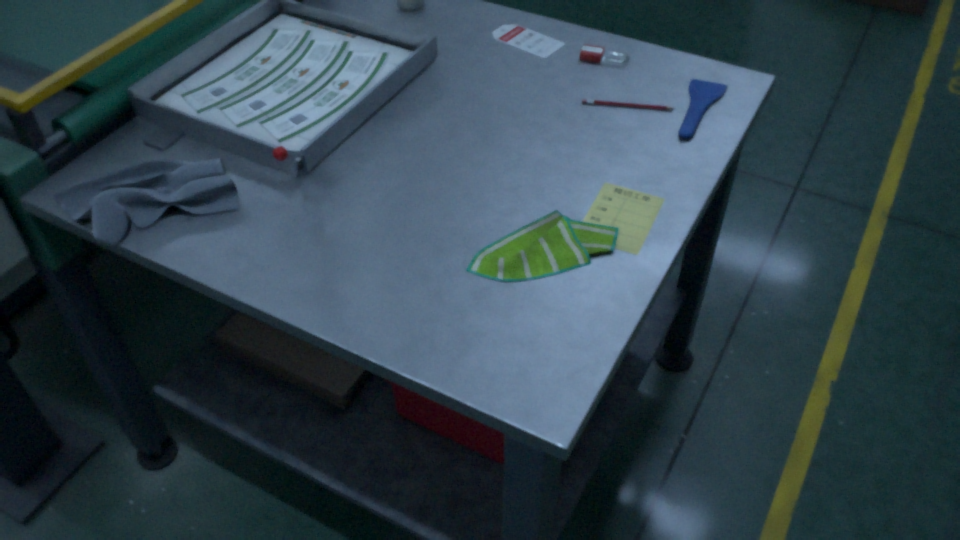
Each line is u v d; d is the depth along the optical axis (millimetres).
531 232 1323
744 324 2342
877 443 2058
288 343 1877
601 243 1296
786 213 2671
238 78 1625
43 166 1433
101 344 1730
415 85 1632
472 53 1713
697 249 1930
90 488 2006
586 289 1236
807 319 2351
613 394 1811
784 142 2937
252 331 1904
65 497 1989
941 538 1876
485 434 1642
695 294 2023
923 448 2045
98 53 1461
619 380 1838
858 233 2599
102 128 1529
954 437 2065
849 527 1901
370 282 1253
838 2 3658
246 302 1229
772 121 3028
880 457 2029
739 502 1952
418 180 1423
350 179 1428
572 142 1492
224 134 1462
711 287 2445
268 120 1522
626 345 1162
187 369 1880
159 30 1676
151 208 1368
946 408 2127
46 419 2133
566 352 1152
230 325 1918
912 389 2172
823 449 2049
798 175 2806
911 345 2277
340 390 1782
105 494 1994
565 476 1671
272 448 1728
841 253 2537
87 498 1987
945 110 3064
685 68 1660
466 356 1150
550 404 1090
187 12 1727
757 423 2107
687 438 2080
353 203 1383
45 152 1452
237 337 1892
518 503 1198
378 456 1711
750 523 1914
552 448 1057
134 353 2304
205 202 1386
